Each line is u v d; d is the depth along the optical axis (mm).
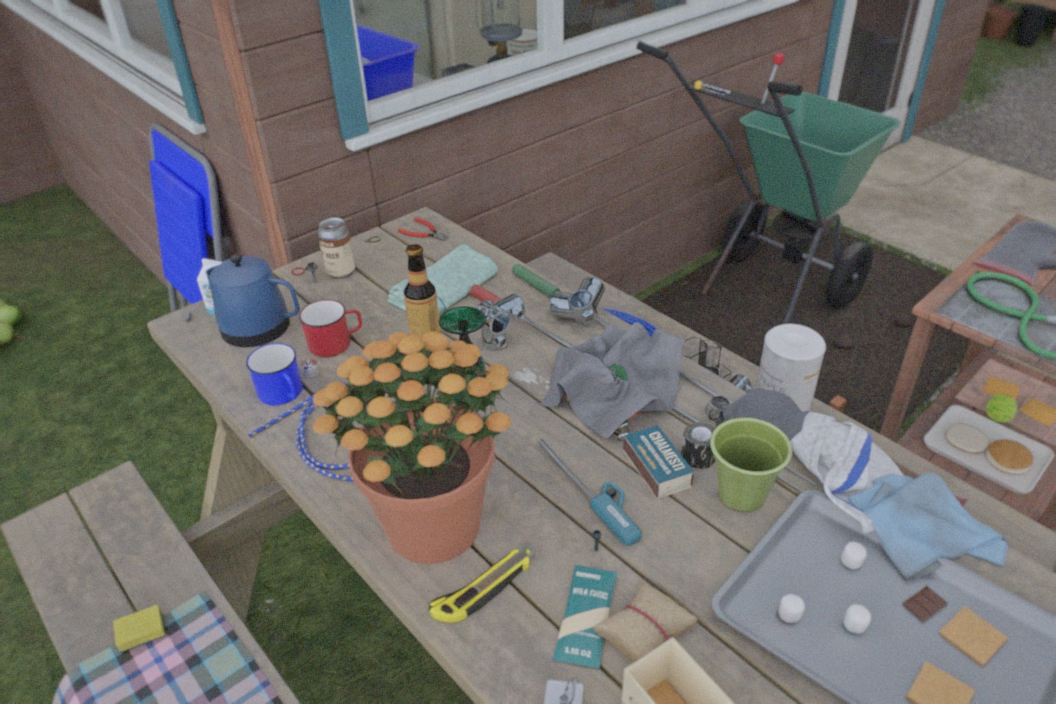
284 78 1743
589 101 2415
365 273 1817
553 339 1620
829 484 1227
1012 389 2222
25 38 3268
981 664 1027
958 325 1761
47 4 2887
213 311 1699
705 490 1286
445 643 1083
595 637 1074
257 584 2062
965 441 2045
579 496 1283
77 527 1652
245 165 1933
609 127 2528
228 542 1742
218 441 1680
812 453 1296
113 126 2743
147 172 2652
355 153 1953
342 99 1843
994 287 1874
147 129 2436
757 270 3167
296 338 1629
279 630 1954
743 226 3095
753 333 2848
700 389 1477
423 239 1927
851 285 2941
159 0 1848
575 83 2342
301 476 1330
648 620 1057
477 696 1031
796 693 1013
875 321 2887
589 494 1265
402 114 2021
